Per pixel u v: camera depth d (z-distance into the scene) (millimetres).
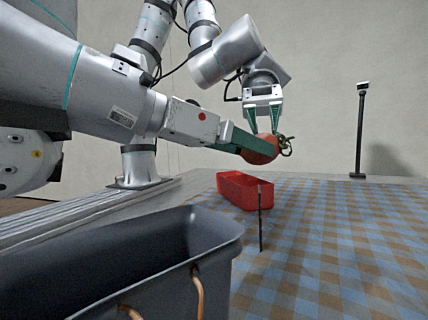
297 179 1076
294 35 1937
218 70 661
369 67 1756
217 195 869
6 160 222
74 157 3507
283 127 2079
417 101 1683
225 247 228
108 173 3231
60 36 253
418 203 730
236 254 232
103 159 3232
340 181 1010
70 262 245
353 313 325
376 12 1716
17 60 226
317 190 887
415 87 1678
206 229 297
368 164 1842
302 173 1208
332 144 1928
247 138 344
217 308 245
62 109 250
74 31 368
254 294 355
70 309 246
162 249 303
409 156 1737
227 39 622
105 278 263
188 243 323
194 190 958
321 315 318
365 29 1744
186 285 210
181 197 868
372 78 1757
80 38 3046
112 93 258
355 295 354
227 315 257
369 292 362
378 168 1819
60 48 243
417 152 1718
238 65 661
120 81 263
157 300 194
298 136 2034
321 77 1893
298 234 539
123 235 277
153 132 309
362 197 789
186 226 322
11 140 221
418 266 432
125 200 794
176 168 2693
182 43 2409
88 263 253
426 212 664
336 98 1869
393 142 1759
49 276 236
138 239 285
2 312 221
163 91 2607
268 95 524
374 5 1718
